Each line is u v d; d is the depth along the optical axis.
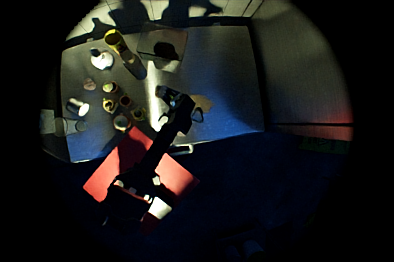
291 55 0.538
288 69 0.573
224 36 0.732
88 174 1.447
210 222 1.643
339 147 1.301
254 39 0.769
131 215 0.263
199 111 0.717
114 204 0.260
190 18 0.750
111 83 0.618
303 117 0.539
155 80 0.692
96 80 0.653
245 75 0.752
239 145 1.664
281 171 1.751
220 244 1.438
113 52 0.661
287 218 1.795
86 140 0.654
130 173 0.293
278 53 0.611
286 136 1.747
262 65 0.751
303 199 1.822
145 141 0.655
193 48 0.712
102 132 0.665
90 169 1.449
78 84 0.641
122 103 0.640
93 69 0.650
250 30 0.786
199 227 1.627
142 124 0.689
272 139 1.720
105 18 0.606
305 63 0.480
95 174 0.627
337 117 0.390
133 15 0.643
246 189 1.692
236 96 0.749
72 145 0.644
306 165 1.806
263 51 0.716
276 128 0.729
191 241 1.619
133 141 0.648
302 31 0.449
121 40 0.556
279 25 0.557
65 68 0.626
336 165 1.902
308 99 0.501
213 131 0.737
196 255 1.634
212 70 0.728
